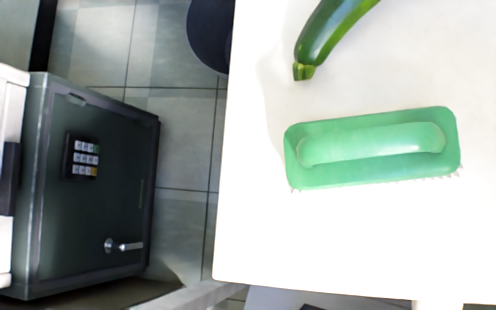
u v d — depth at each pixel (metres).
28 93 1.018
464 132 0.460
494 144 0.452
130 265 1.411
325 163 0.450
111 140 1.288
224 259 0.507
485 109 0.457
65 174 1.085
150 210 1.569
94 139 1.193
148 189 1.501
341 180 0.445
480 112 0.458
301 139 0.428
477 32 0.465
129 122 1.374
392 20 0.488
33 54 1.664
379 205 0.474
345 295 1.204
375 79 0.487
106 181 1.274
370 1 0.463
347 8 0.461
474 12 0.468
